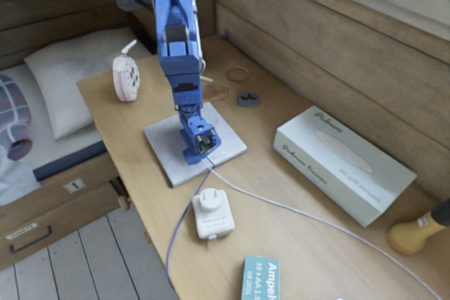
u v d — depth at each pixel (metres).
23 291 1.033
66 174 0.915
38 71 1.097
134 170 0.497
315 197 0.458
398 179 0.412
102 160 0.961
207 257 0.395
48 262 1.102
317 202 0.452
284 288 0.368
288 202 0.453
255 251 0.400
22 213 0.912
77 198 1.024
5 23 1.246
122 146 0.535
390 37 0.414
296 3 0.532
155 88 0.656
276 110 0.602
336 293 0.363
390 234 0.403
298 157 0.474
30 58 1.202
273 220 0.432
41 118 1.067
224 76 0.686
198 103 0.494
